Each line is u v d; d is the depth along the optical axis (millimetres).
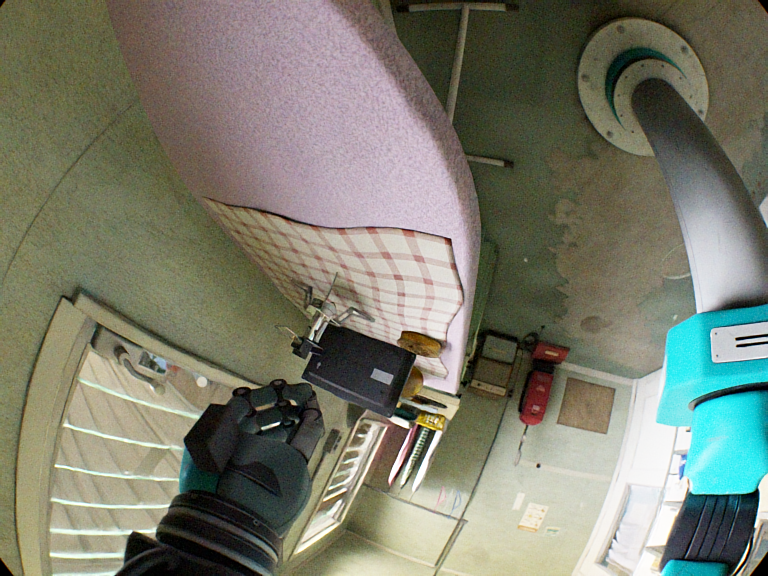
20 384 131
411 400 1305
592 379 2214
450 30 646
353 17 91
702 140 227
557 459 1940
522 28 540
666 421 270
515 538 1640
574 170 885
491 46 642
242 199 283
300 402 202
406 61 113
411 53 773
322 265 347
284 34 104
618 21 333
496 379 2203
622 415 1930
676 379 182
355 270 320
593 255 1184
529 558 1480
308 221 269
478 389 2202
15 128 81
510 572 1445
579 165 854
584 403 2120
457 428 2332
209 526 70
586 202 971
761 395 78
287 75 129
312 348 397
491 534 1723
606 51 434
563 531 1534
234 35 107
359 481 1893
